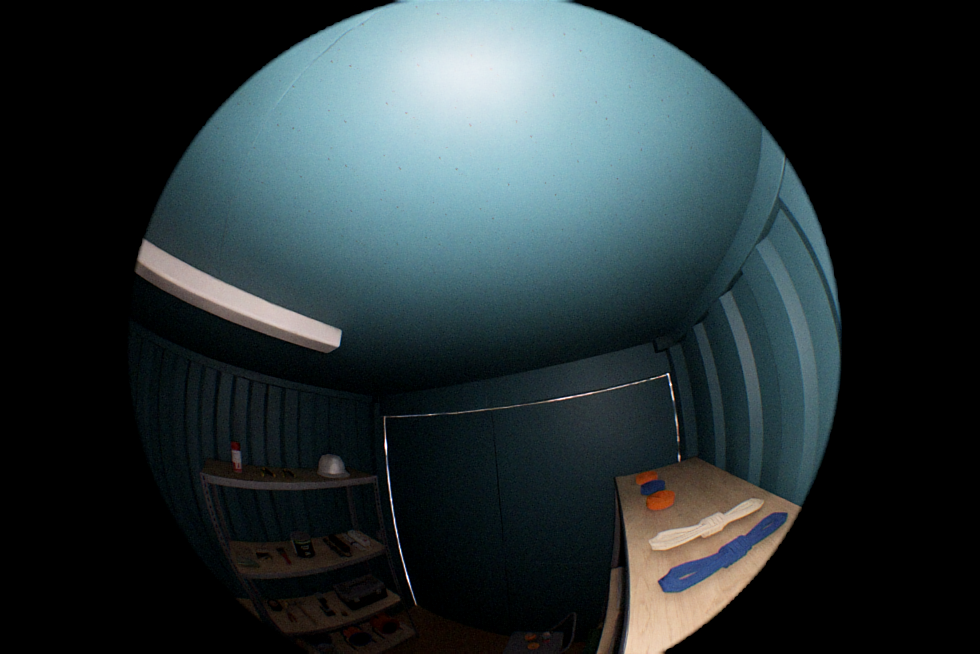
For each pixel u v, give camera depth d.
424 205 0.261
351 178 0.191
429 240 0.328
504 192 0.253
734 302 0.354
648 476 0.615
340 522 1.145
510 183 0.239
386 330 0.626
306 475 0.919
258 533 0.489
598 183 0.227
